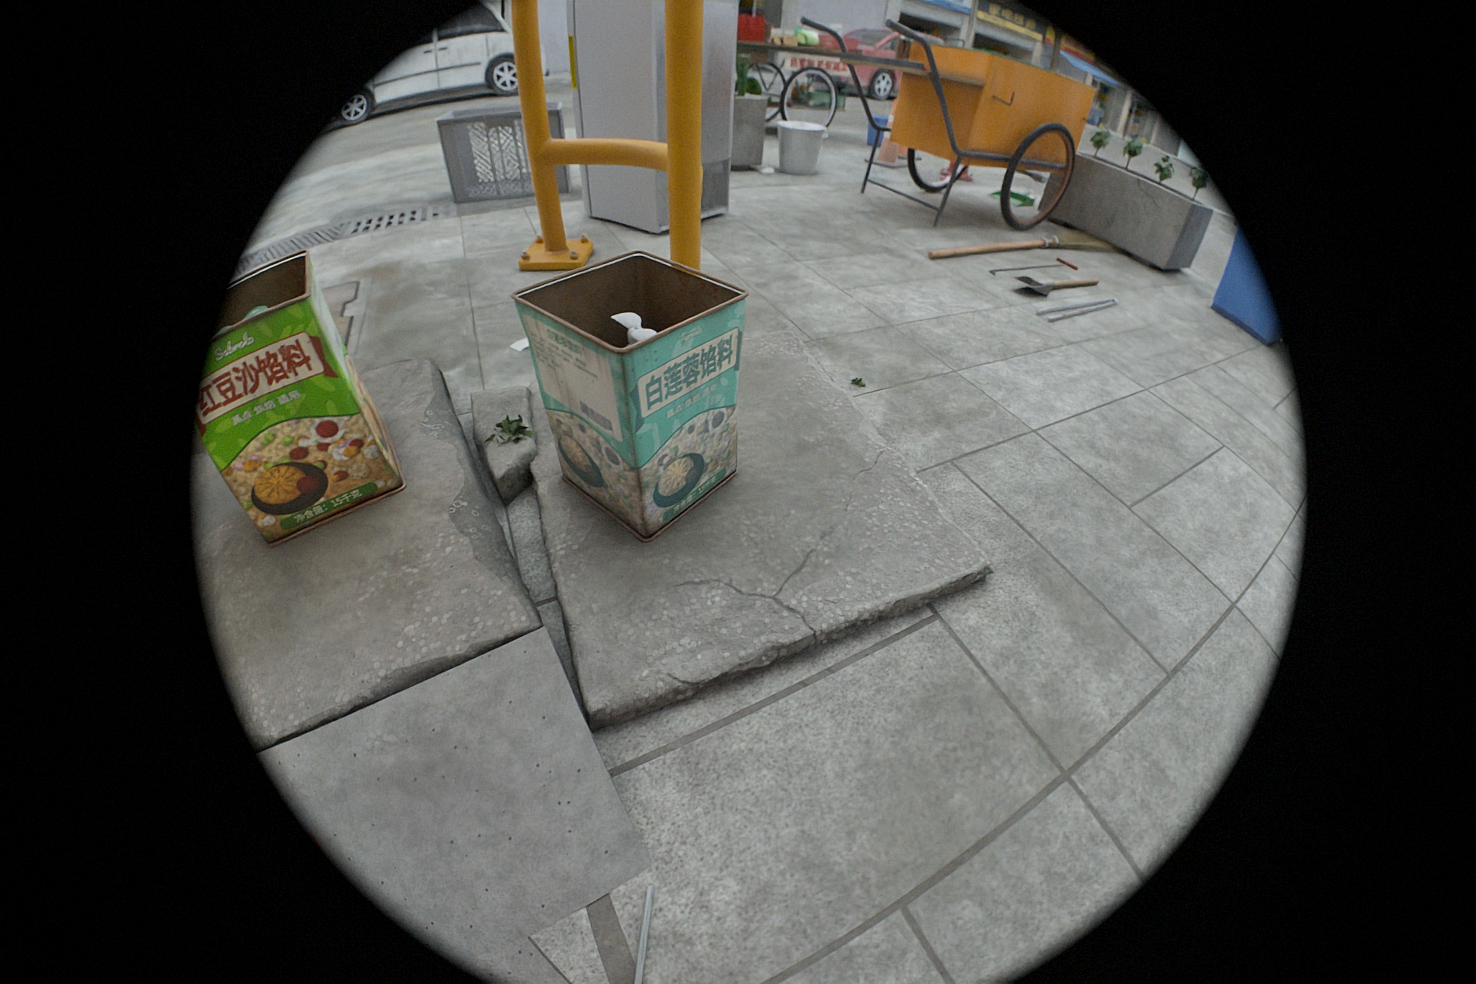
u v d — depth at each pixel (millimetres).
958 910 483
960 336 1469
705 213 2071
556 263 1609
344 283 1527
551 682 583
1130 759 606
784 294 1589
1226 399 1378
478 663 574
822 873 511
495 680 569
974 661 713
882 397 1194
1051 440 1121
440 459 812
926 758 609
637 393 585
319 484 658
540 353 659
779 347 1245
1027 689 681
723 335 662
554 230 1599
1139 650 732
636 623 673
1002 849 530
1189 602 804
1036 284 1835
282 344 526
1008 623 760
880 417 1134
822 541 799
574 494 837
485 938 428
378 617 596
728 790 570
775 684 670
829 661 699
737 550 774
